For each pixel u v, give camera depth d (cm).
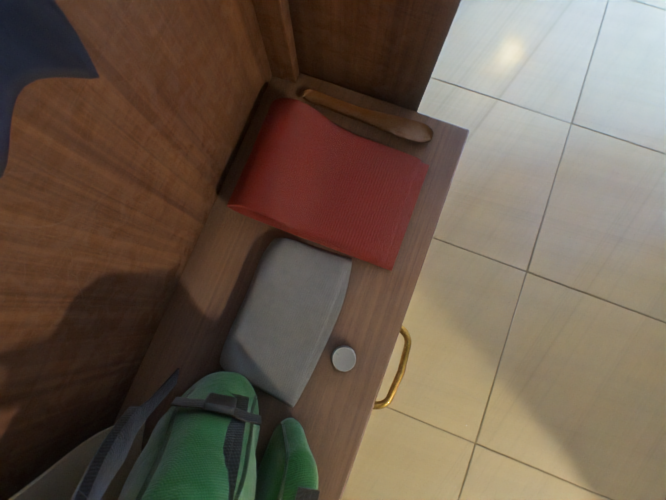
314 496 30.8
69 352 32.4
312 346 45.3
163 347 46.7
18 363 27.3
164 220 39.4
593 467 84.0
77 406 36.5
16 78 17.3
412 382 88.2
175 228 42.3
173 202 39.9
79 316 31.9
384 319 46.6
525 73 101.7
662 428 85.1
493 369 88.3
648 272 91.4
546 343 89.0
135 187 32.9
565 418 85.9
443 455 85.2
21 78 17.4
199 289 47.9
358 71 49.1
